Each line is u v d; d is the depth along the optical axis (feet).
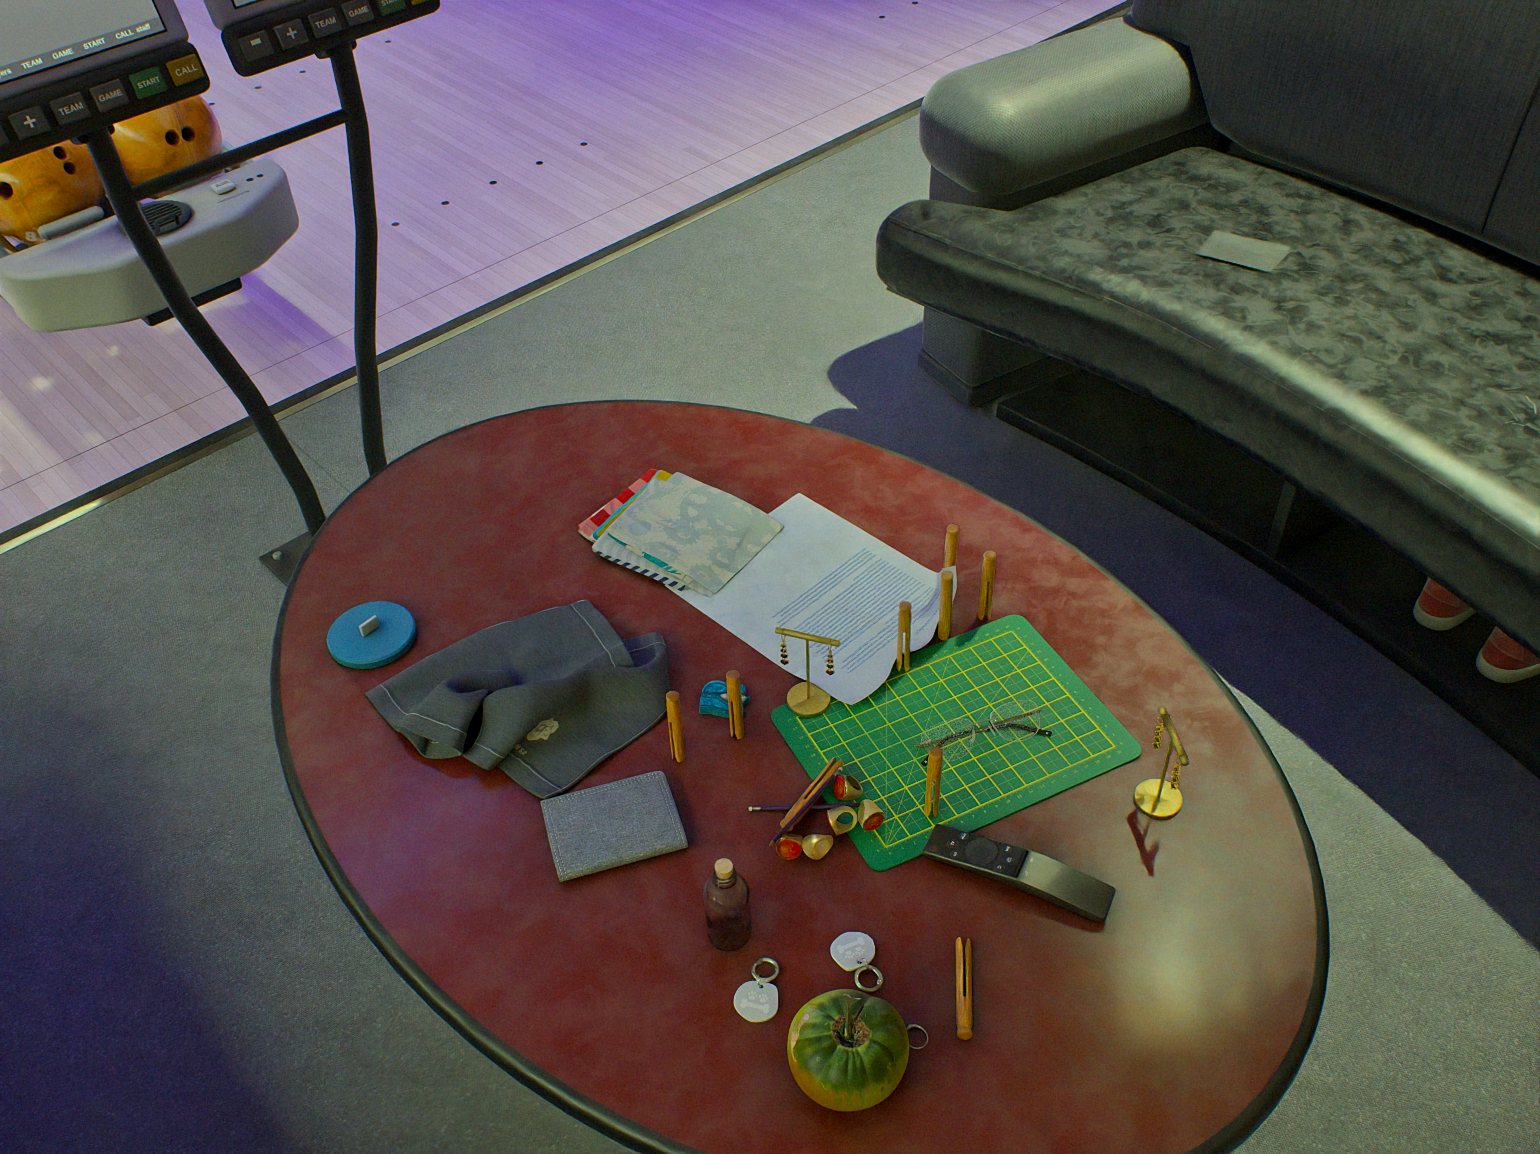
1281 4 7.424
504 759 4.585
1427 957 5.891
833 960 4.019
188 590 7.827
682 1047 3.843
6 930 6.257
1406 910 6.057
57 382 9.326
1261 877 4.165
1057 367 8.935
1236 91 7.813
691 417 5.911
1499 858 6.230
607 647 4.874
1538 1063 5.536
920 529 5.344
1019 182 7.718
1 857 6.548
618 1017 3.915
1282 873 4.172
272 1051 5.782
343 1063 5.731
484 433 5.885
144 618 7.677
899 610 4.636
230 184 8.220
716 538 5.283
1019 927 4.074
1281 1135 5.368
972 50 12.560
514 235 10.496
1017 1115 3.668
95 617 7.698
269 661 7.404
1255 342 6.651
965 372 8.598
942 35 12.820
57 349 9.614
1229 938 4.021
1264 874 4.172
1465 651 6.953
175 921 6.257
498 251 10.336
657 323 9.592
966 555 5.229
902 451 8.479
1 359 9.551
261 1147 5.488
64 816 6.709
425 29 13.377
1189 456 8.133
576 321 9.648
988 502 5.442
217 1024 5.881
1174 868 4.200
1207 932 4.038
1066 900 4.066
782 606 5.068
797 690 4.740
